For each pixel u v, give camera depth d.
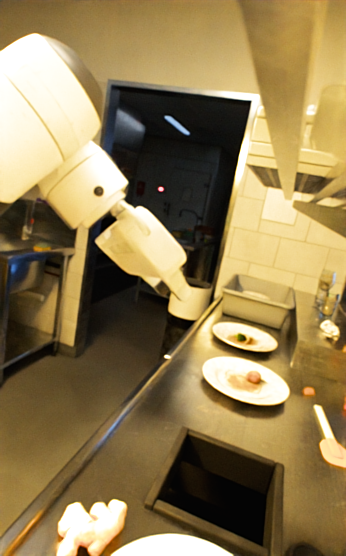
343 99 0.143
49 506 0.589
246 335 1.566
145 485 0.676
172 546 0.507
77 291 2.793
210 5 2.154
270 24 0.108
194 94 2.277
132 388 2.638
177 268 0.363
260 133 0.629
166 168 8.238
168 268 0.354
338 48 1.984
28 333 2.810
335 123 0.145
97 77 2.454
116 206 0.349
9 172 0.286
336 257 2.162
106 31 2.382
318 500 0.723
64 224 2.707
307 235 2.194
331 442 0.906
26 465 1.775
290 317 1.965
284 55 0.127
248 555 0.577
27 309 2.979
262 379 1.181
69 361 2.845
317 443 0.910
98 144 2.534
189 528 0.605
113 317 3.964
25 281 2.503
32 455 1.844
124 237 0.357
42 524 0.563
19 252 2.290
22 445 1.896
